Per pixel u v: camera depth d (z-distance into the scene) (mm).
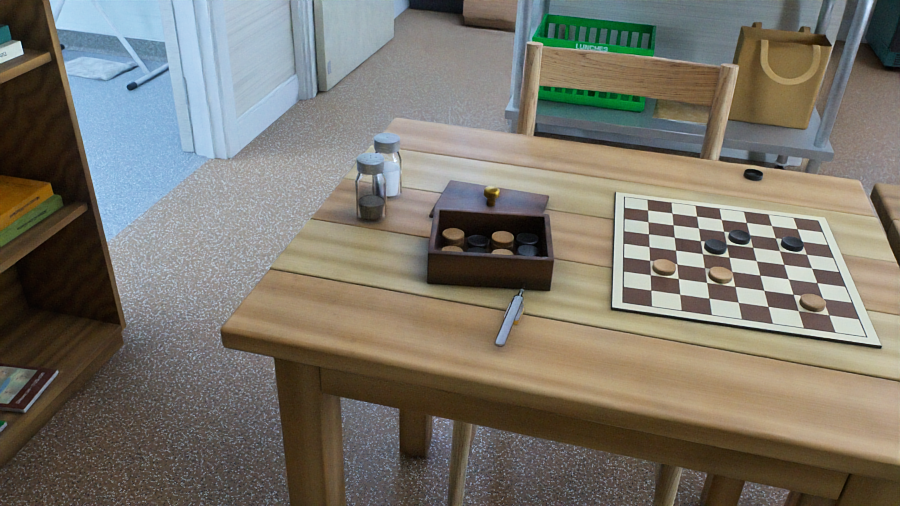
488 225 1010
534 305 908
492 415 870
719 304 917
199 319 2055
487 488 1613
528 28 2462
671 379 806
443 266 922
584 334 865
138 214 2507
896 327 899
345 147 3002
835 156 3113
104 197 2593
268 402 1802
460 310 894
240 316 868
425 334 854
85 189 1698
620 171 1222
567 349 841
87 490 1568
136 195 2613
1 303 1855
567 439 861
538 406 794
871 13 4413
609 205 1124
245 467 1635
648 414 765
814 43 2529
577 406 781
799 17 2755
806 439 741
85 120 3122
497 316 887
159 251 2327
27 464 1618
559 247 1020
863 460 730
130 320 2040
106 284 1836
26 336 1847
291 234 2439
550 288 932
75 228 1766
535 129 3130
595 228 1066
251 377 1872
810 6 2728
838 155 3123
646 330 876
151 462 1636
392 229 1042
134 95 3368
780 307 917
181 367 1892
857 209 1144
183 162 2837
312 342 834
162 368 1886
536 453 1700
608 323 884
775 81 2358
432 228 960
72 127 1618
